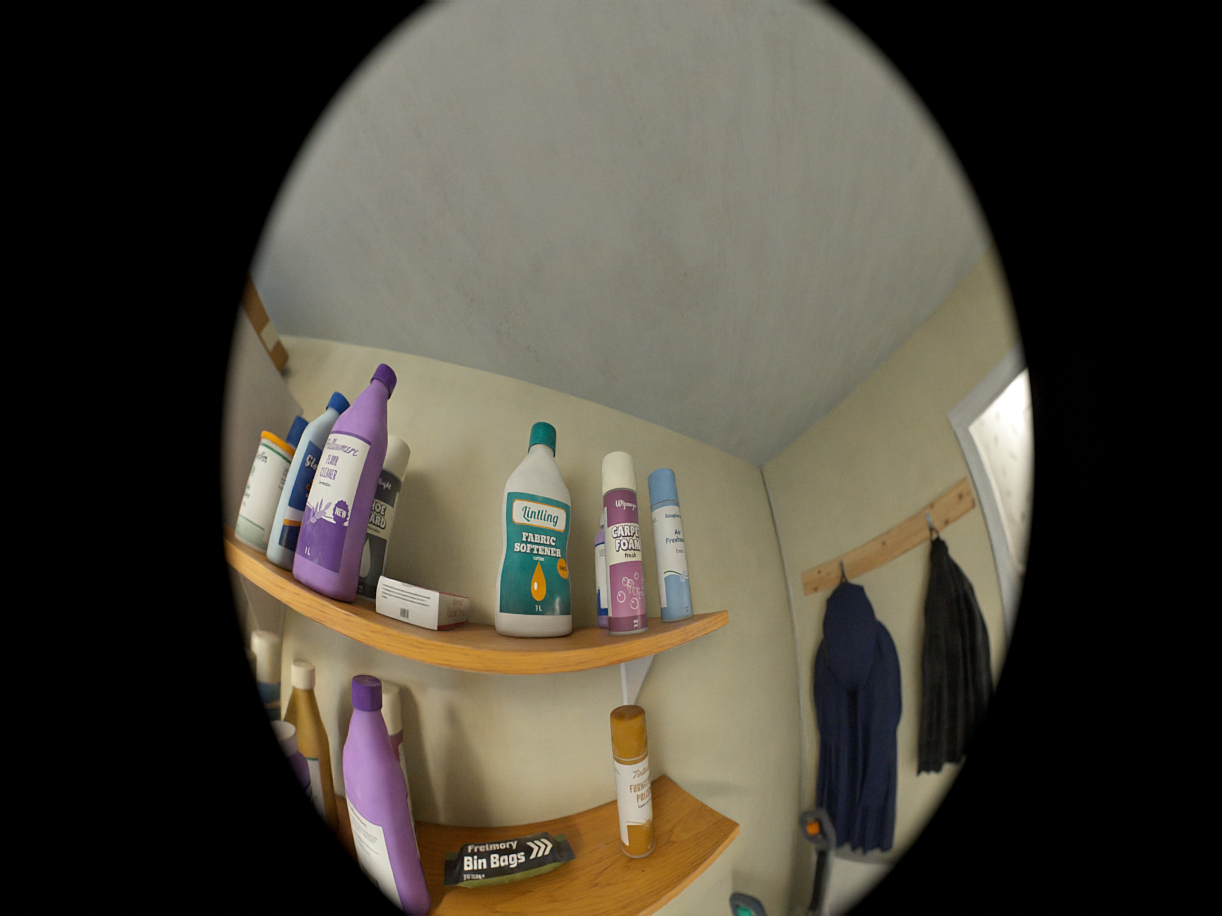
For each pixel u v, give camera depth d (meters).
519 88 0.100
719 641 0.513
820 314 0.381
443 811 0.101
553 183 0.217
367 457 0.135
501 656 0.141
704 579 0.570
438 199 0.169
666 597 0.321
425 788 0.105
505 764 0.201
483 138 0.135
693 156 0.197
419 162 0.112
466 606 0.248
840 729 0.326
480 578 0.314
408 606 0.137
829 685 0.438
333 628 0.055
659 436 0.691
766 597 0.692
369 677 0.091
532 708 0.270
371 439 0.141
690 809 0.195
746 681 0.501
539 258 0.304
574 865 0.105
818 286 0.327
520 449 0.445
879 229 0.168
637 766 0.194
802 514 0.792
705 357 0.512
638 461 0.606
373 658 0.147
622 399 0.606
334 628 0.056
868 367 0.487
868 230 0.185
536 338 0.428
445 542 0.299
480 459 0.388
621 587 0.267
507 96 0.103
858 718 0.285
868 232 0.188
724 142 0.172
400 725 0.120
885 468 0.457
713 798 0.300
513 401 0.475
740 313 0.414
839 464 0.650
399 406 0.310
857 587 0.456
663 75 0.110
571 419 0.544
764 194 0.221
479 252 0.263
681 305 0.405
